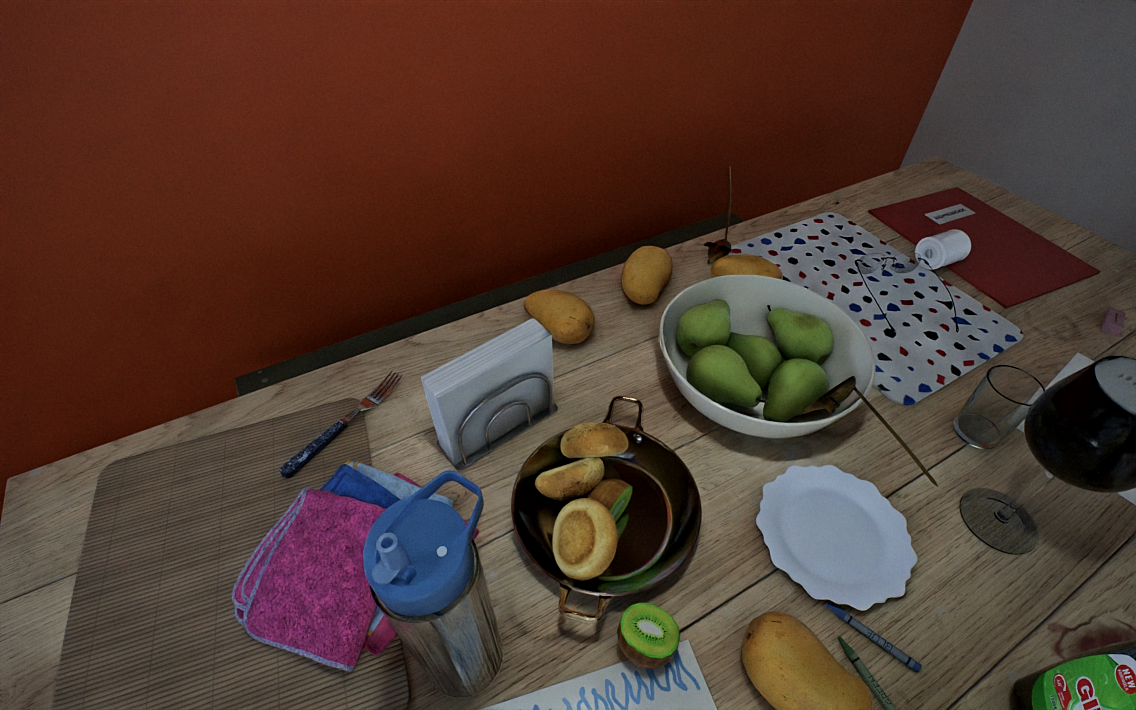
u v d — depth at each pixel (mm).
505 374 612
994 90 1731
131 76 838
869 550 575
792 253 946
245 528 594
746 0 1296
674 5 1215
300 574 525
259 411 708
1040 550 582
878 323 825
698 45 1312
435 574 330
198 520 599
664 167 1509
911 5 1575
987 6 1666
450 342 798
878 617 535
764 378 689
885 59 1668
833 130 1763
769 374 687
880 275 906
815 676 447
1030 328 825
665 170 1518
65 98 814
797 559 569
